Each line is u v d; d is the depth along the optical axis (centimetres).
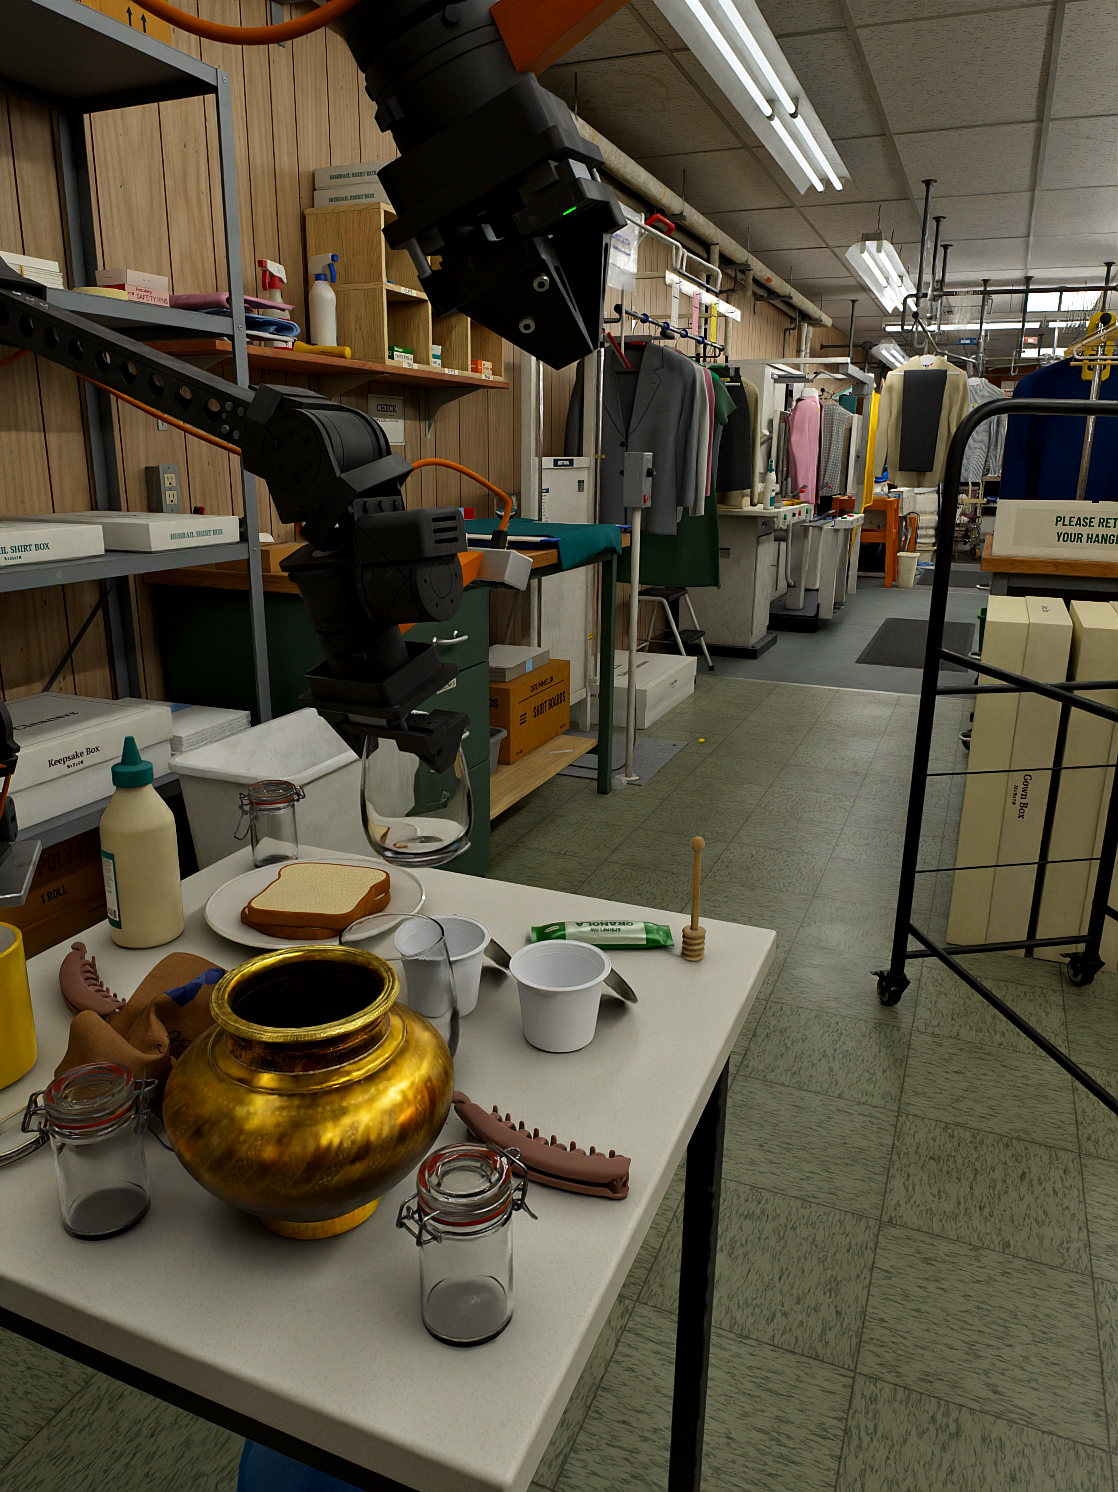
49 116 200.5
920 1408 129.4
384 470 69.7
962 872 248.0
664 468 422.7
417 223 35.2
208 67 183.2
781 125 393.6
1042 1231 159.5
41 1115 66.7
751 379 665.7
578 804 351.8
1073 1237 158.3
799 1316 143.4
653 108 402.0
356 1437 46.2
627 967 87.4
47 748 172.7
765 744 426.8
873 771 392.1
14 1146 63.9
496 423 393.7
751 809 348.8
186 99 232.3
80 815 177.4
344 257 271.8
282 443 67.4
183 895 100.4
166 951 89.2
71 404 213.8
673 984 84.7
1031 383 405.6
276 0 253.7
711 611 611.8
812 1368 135.1
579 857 306.0
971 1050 208.5
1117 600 314.5
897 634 688.8
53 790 175.6
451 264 37.1
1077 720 229.5
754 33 317.7
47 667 216.2
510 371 399.4
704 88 379.1
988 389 783.7
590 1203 59.8
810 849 314.1
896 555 974.7
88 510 221.2
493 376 333.0
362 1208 57.5
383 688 70.9
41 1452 122.0
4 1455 121.5
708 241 557.0
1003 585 282.0
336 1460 53.0
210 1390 49.6
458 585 70.4
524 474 358.4
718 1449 123.8
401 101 36.1
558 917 96.7
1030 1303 145.7
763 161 473.8
